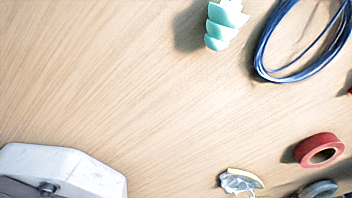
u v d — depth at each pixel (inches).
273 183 12.42
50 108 6.97
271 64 6.14
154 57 5.80
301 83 6.73
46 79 6.10
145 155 9.30
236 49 5.73
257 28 5.31
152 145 8.77
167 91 6.70
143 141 8.54
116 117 7.44
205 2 4.79
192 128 8.09
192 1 4.77
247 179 10.98
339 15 5.08
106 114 7.31
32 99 6.63
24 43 5.22
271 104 7.37
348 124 8.55
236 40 5.53
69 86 6.34
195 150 9.21
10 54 5.41
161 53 5.72
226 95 6.95
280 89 6.88
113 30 5.17
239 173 10.42
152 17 4.99
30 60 5.60
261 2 4.83
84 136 8.14
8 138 8.05
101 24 5.03
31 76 5.98
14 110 6.94
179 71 6.18
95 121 7.54
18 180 7.23
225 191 11.22
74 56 5.61
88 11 4.78
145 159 9.54
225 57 5.90
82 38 5.26
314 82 6.72
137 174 10.55
